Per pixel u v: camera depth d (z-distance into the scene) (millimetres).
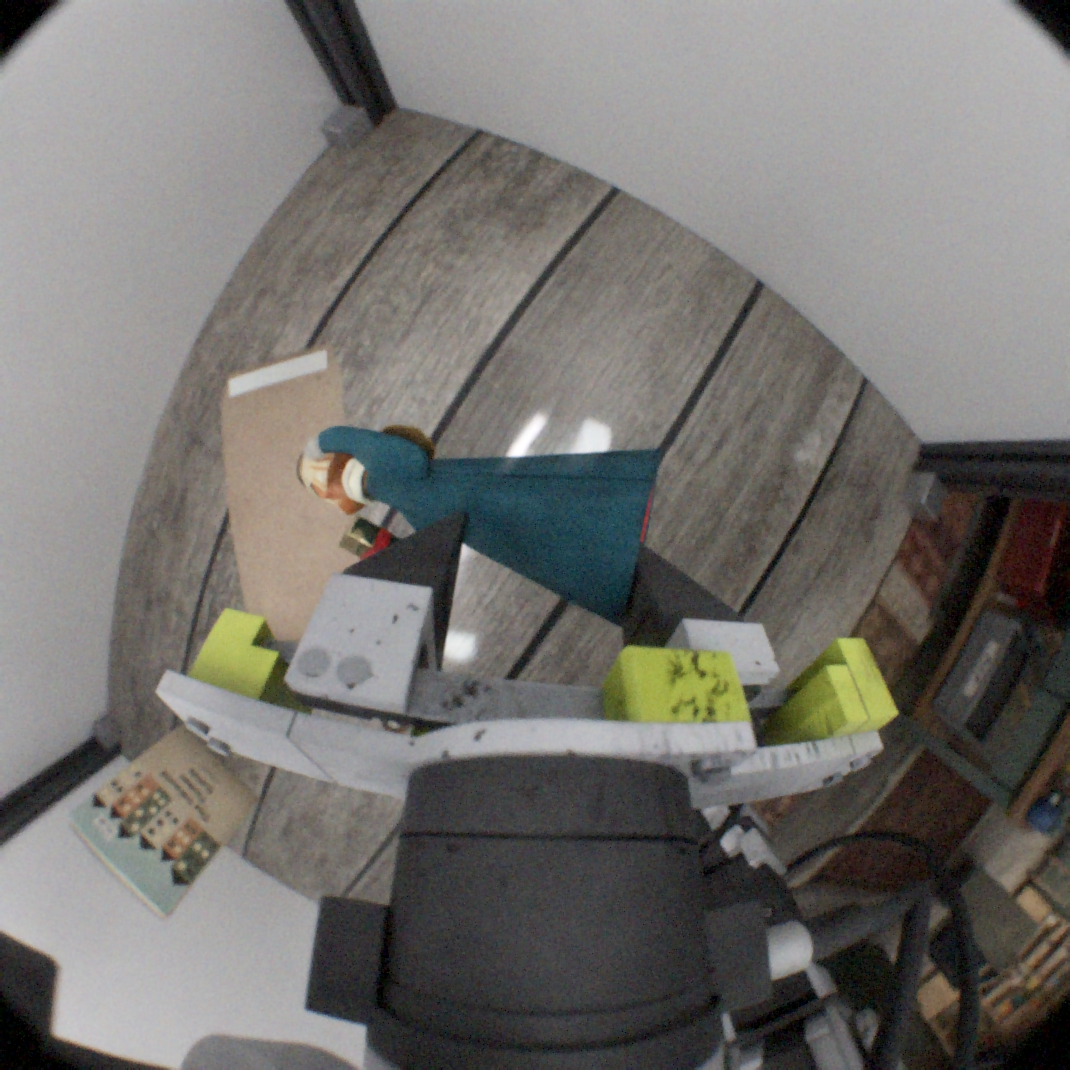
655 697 62
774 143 169
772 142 169
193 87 122
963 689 826
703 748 55
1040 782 393
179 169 174
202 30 82
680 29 116
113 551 339
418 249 319
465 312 328
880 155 123
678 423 340
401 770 63
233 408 336
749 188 223
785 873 188
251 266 317
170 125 134
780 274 294
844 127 123
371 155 302
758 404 337
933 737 798
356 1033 248
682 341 331
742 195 235
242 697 60
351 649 70
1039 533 848
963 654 885
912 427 333
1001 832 1409
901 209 146
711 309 326
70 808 253
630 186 299
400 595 82
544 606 361
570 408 339
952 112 63
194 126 153
